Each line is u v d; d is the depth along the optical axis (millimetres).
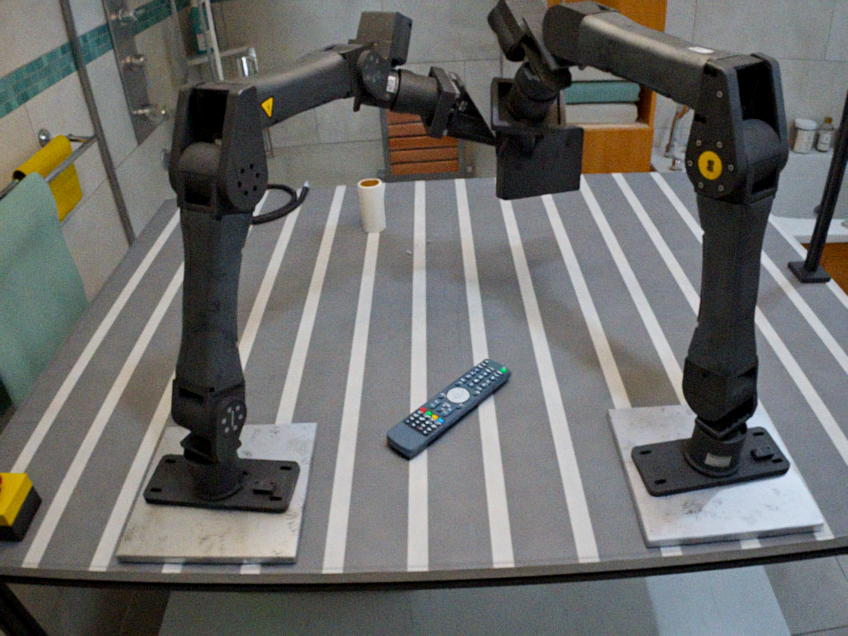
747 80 578
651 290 1111
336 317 1095
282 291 1172
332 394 938
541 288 1133
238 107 604
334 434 872
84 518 768
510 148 946
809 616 1505
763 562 722
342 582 709
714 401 697
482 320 1065
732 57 561
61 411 935
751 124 577
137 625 1600
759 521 697
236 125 608
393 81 854
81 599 1420
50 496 799
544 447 833
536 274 1171
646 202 1390
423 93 868
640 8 2012
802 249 1203
